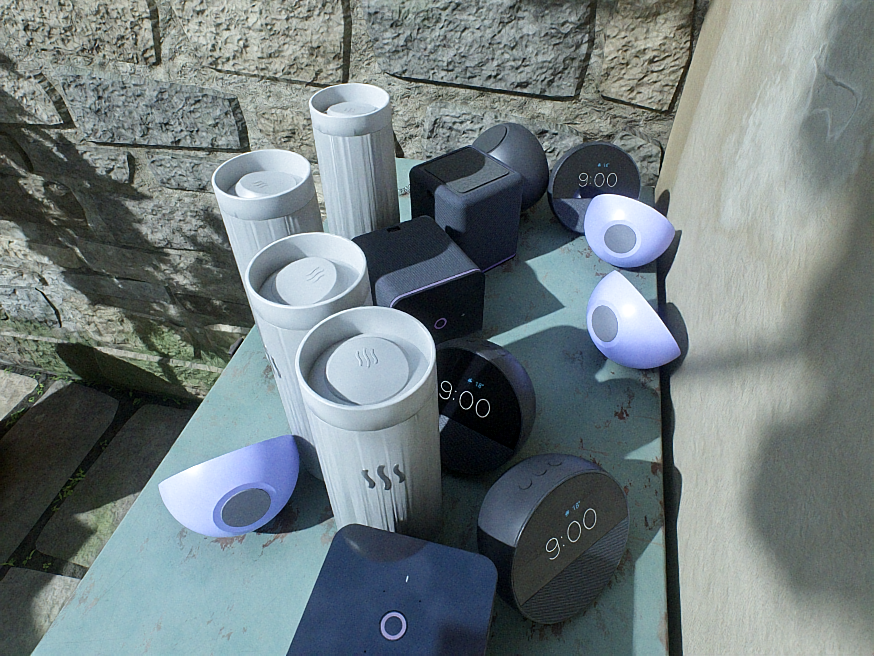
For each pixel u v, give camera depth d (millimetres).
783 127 377
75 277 1410
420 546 325
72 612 407
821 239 295
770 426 318
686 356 524
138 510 462
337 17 819
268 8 834
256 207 419
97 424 1655
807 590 252
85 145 1114
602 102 818
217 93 957
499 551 357
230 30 872
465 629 294
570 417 521
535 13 752
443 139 908
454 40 800
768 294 353
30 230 1336
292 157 465
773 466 306
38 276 1448
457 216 589
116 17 905
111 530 1426
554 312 618
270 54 883
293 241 383
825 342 273
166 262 1280
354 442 300
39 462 1568
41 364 1767
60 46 970
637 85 784
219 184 446
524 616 369
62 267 1406
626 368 561
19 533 1425
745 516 332
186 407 1695
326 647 289
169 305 1406
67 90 1020
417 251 540
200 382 1599
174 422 1656
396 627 295
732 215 456
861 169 267
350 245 376
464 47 803
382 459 311
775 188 372
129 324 1488
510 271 668
